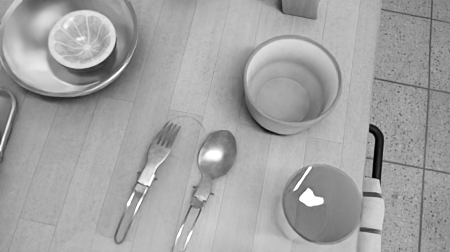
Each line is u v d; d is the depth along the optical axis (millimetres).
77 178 455
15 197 446
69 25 474
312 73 479
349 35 525
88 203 447
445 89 1506
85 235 436
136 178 457
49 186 451
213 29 521
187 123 480
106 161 462
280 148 474
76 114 478
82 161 461
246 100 442
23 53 474
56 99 483
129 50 480
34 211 442
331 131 483
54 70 493
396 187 1384
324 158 473
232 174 462
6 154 460
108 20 473
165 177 459
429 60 1541
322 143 478
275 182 461
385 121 1457
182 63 504
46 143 466
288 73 493
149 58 504
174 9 527
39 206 444
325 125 485
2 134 464
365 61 514
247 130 480
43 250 430
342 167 470
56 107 480
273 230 445
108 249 432
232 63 507
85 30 483
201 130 478
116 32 502
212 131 478
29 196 446
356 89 502
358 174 468
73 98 484
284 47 457
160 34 515
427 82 1512
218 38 517
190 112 484
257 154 471
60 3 495
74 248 431
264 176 463
